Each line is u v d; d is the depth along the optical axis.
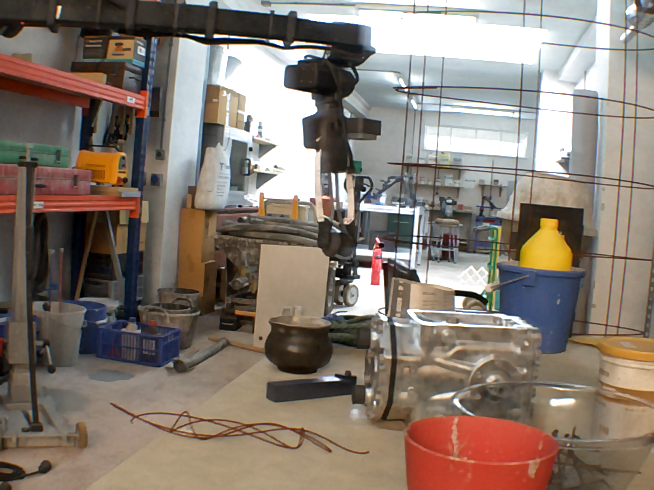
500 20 7.574
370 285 8.746
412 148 16.507
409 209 10.554
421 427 0.651
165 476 0.781
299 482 0.807
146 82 4.618
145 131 4.679
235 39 1.129
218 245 5.509
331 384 1.174
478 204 16.330
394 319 1.057
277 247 4.786
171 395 3.577
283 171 10.534
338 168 1.235
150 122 5.518
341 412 1.095
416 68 11.103
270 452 0.896
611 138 4.967
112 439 2.850
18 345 2.893
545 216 4.116
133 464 0.804
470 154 16.297
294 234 5.380
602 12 5.230
